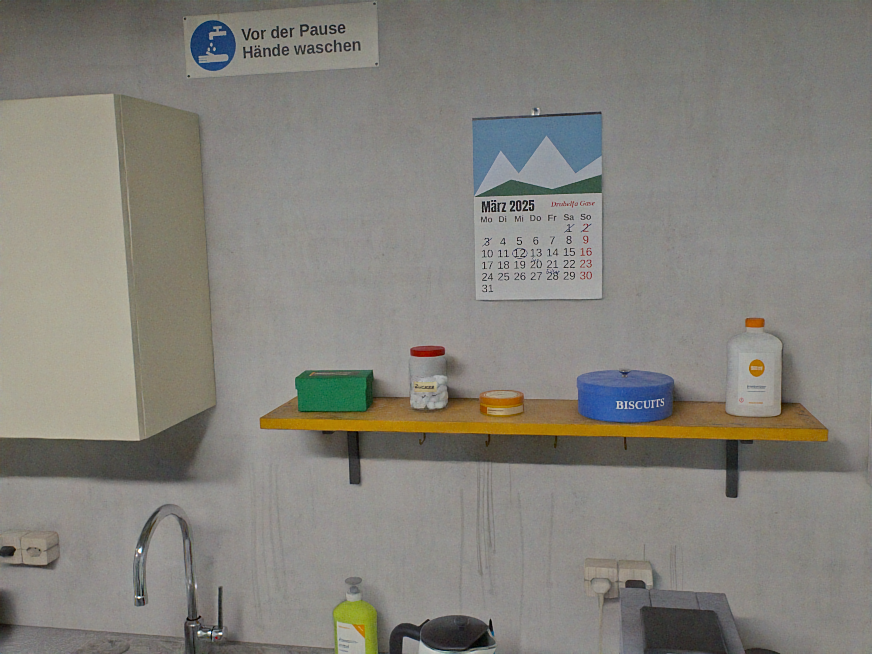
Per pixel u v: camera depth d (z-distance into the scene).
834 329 1.518
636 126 1.536
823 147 1.481
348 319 1.691
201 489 1.806
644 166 1.542
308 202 1.674
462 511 1.700
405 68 1.601
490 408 1.498
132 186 1.453
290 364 1.728
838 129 1.472
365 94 1.623
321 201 1.668
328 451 1.738
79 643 1.844
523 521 1.678
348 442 1.707
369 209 1.652
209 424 1.781
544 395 1.636
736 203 1.521
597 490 1.641
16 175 1.453
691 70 1.505
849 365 1.521
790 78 1.476
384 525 1.736
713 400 1.576
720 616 1.365
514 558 1.692
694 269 1.550
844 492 1.553
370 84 1.618
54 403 1.499
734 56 1.488
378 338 1.684
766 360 1.426
